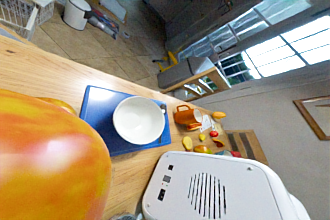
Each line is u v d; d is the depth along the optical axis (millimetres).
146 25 2271
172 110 467
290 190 856
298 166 864
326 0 1037
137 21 2051
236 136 1117
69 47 966
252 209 140
